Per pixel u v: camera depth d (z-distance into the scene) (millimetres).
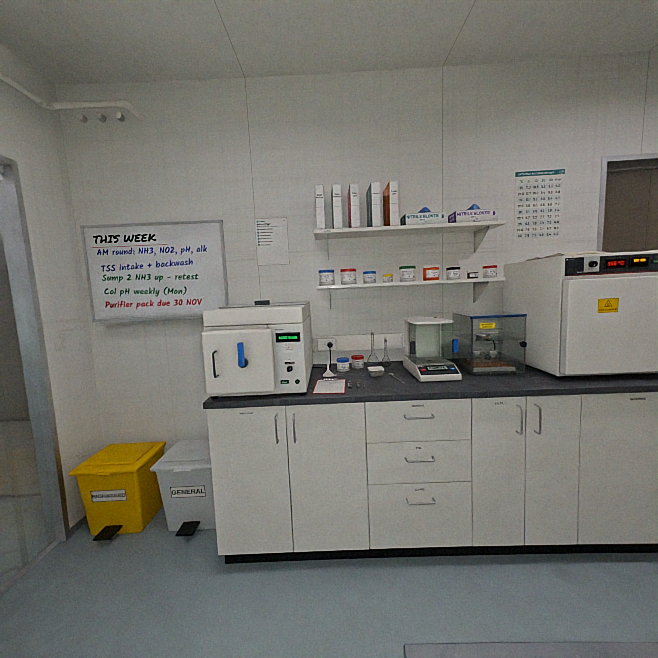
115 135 1918
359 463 1466
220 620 1331
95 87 1891
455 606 1344
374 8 1467
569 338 1432
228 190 1947
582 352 1439
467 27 1601
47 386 1735
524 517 1494
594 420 1436
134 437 2121
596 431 1441
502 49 1763
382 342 1991
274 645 1229
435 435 1449
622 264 1435
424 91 1880
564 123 1895
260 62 1765
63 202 1899
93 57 1694
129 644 1263
